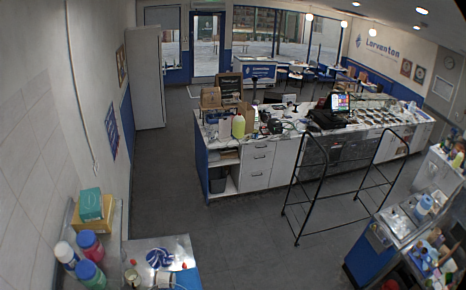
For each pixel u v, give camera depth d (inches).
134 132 168.30
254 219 112.00
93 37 67.33
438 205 66.52
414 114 147.64
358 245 75.58
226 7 217.77
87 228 37.28
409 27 114.50
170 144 163.53
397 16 81.27
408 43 183.62
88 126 62.99
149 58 149.64
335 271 85.39
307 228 106.74
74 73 50.10
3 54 20.21
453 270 40.56
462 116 133.97
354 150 127.29
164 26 222.06
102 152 76.57
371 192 126.40
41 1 28.30
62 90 43.92
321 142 115.53
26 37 25.94
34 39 28.83
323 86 288.89
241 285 82.70
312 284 81.36
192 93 242.72
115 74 108.64
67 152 45.55
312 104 141.43
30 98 29.59
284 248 97.62
